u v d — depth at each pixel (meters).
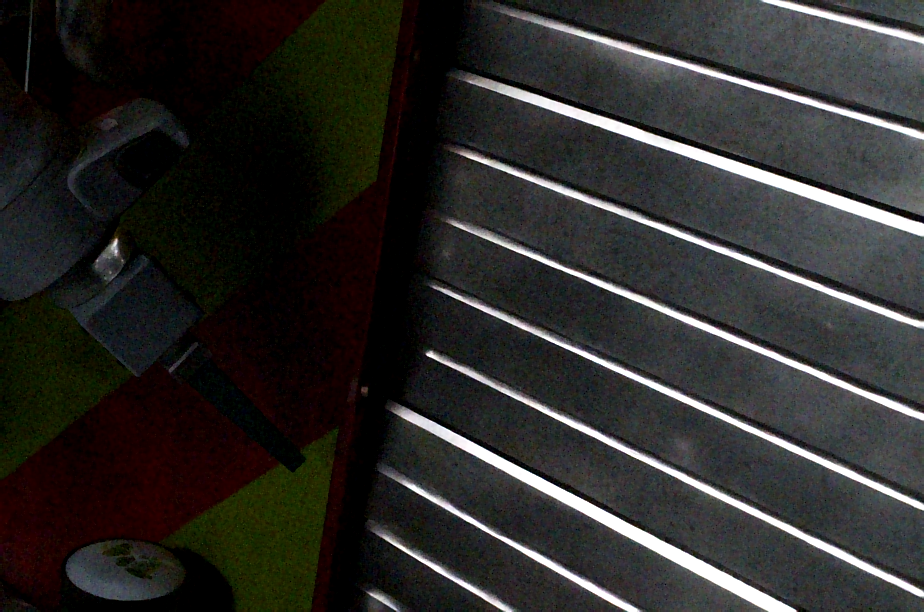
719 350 0.761
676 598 0.792
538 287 0.830
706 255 0.758
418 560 0.912
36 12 0.996
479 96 0.837
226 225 0.951
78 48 0.902
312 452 0.931
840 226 0.708
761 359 0.746
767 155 0.735
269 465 0.959
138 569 0.955
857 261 0.705
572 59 0.801
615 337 0.801
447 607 0.902
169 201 0.984
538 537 0.848
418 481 0.903
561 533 0.836
